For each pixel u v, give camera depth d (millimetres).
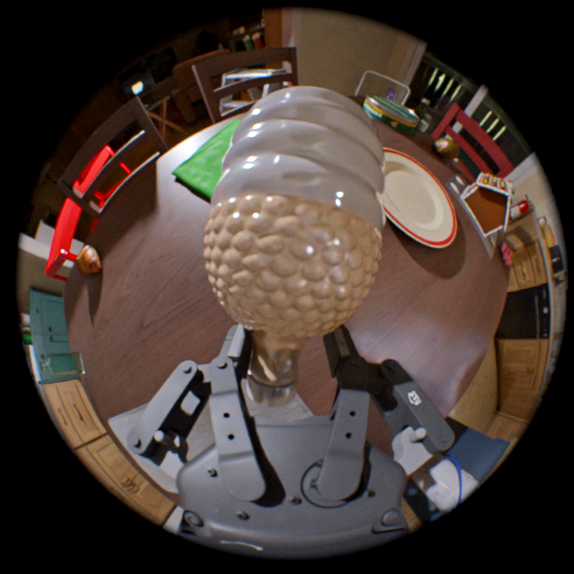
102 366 177
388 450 165
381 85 773
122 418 154
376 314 210
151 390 180
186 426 52
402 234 232
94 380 165
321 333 77
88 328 189
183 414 52
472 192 213
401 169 255
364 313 210
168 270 216
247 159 54
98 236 230
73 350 169
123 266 217
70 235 248
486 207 194
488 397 747
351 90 850
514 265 481
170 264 218
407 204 239
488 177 168
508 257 218
